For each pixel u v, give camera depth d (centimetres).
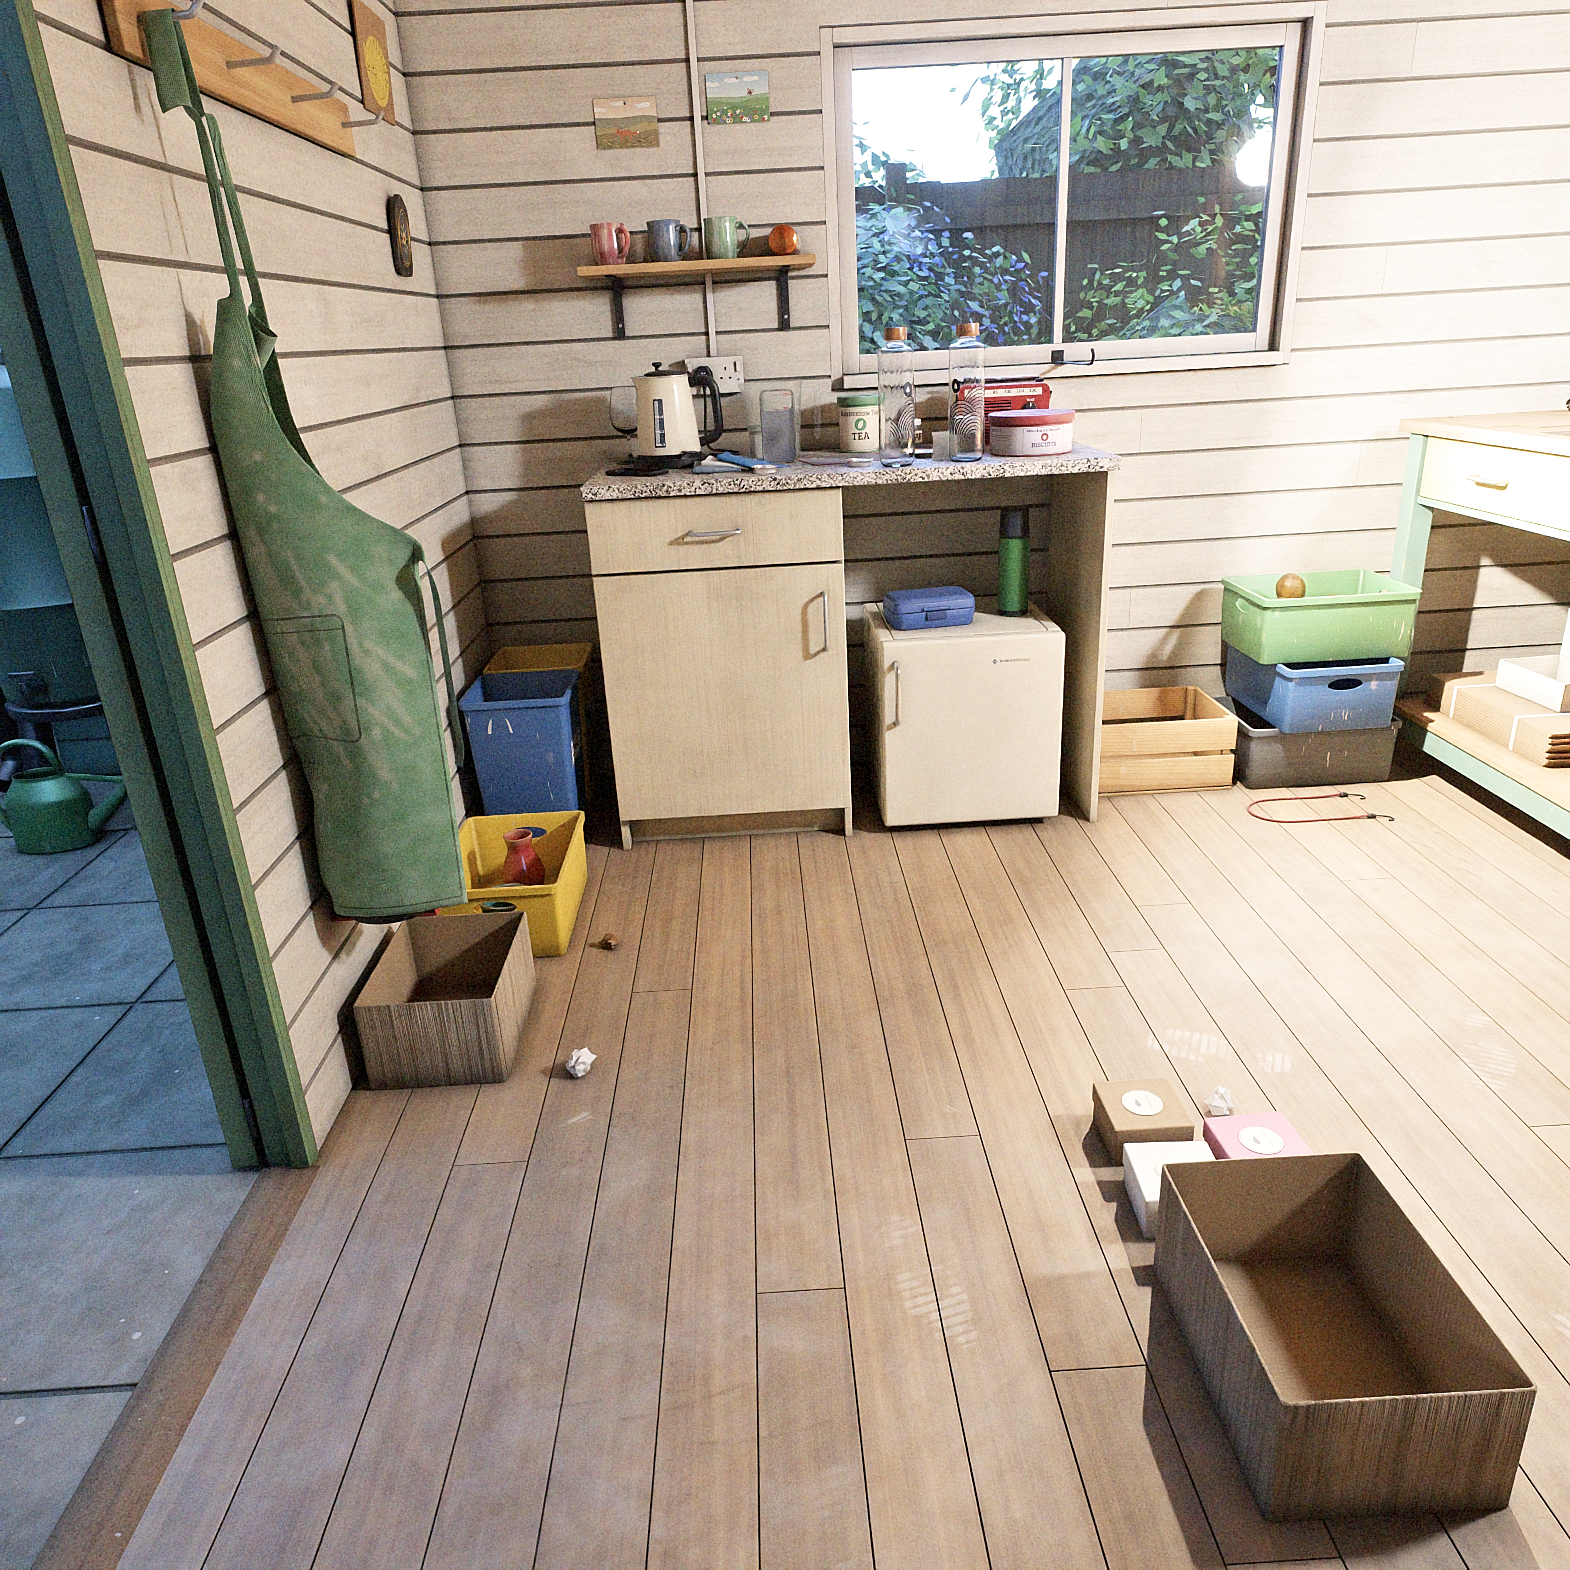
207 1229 169.8
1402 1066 191.1
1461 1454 117.7
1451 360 300.1
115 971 243.8
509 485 304.2
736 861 278.7
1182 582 319.4
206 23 163.3
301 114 197.2
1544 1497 121.9
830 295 289.6
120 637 150.9
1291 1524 120.5
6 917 270.9
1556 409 305.5
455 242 283.0
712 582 262.1
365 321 230.8
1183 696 325.2
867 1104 188.9
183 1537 125.5
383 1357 146.5
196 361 159.4
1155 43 274.9
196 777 156.1
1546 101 278.9
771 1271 156.4
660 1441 133.3
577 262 285.1
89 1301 158.0
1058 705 276.4
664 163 277.7
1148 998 213.8
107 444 140.0
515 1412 137.9
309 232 203.6
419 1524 125.4
